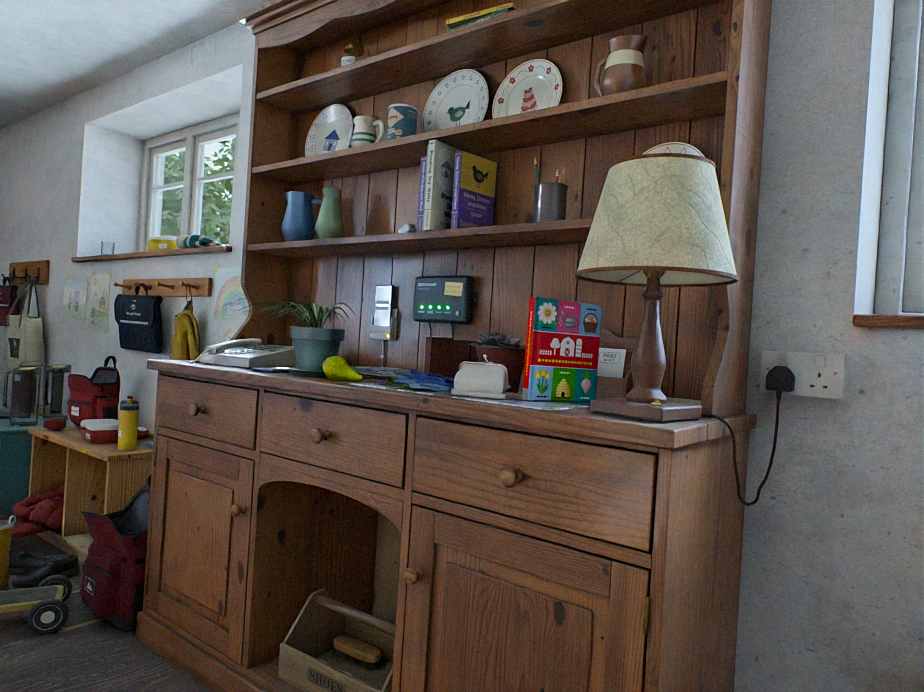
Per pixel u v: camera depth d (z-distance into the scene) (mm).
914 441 1191
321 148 2191
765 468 1345
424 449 1294
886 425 1219
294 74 2282
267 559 1673
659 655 990
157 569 1932
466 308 1765
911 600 1186
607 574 1045
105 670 1795
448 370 1577
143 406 3008
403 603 1318
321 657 1705
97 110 3436
